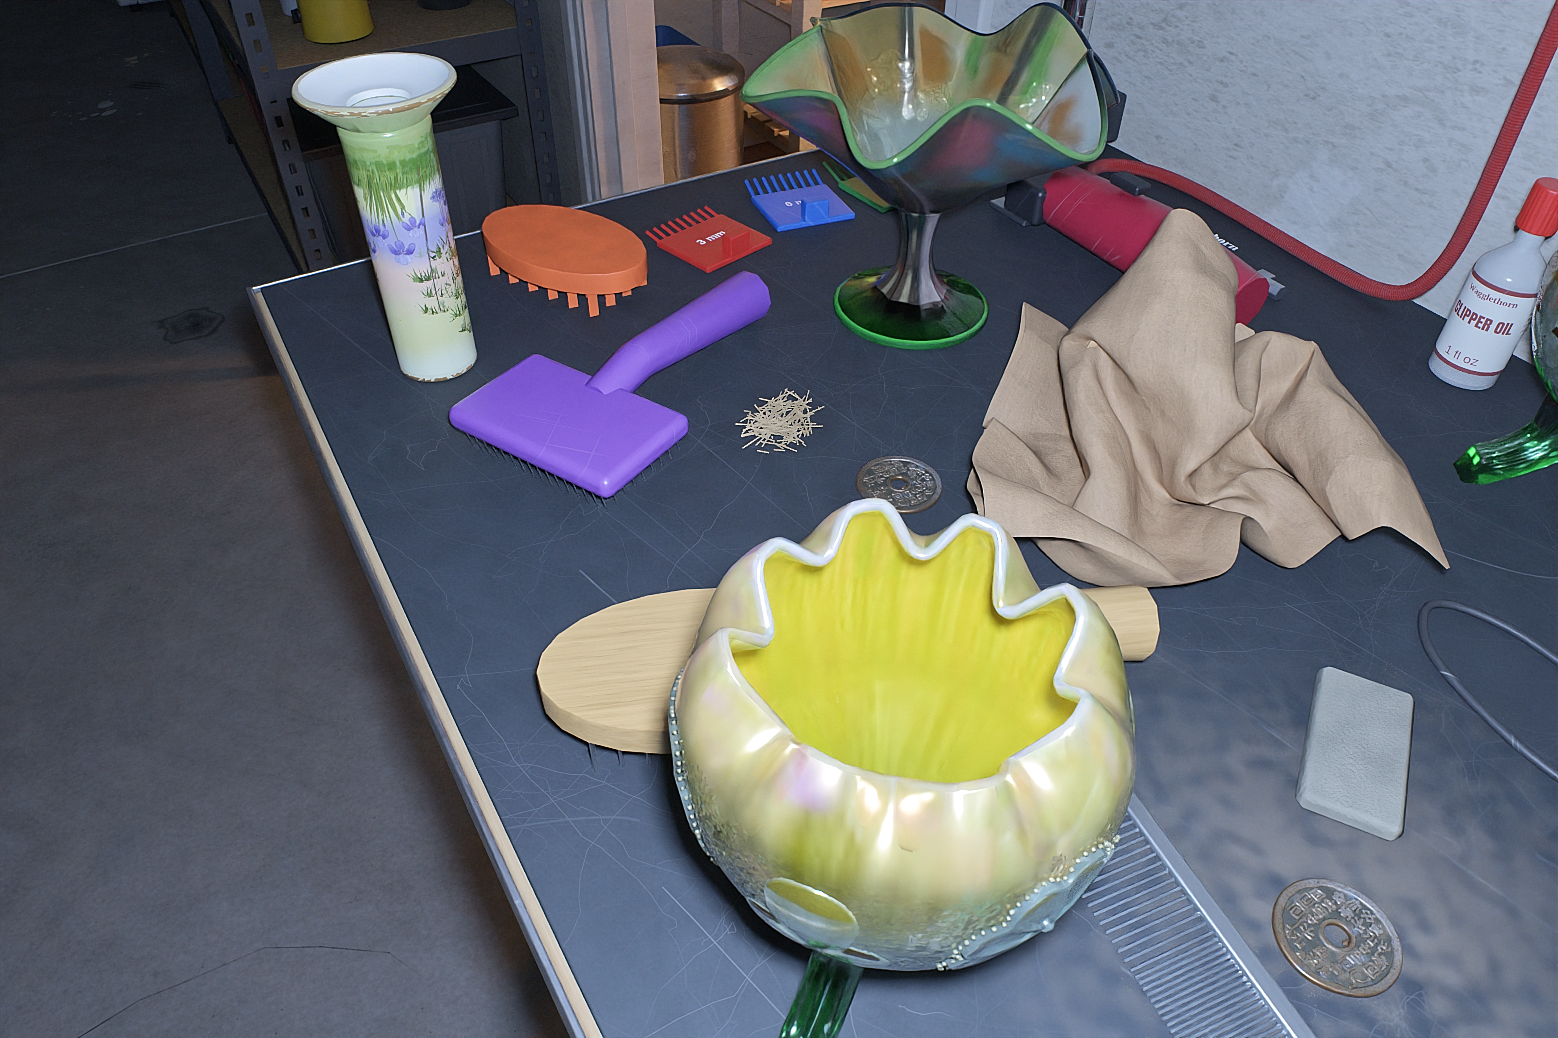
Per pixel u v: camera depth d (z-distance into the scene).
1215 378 0.414
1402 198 0.625
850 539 0.283
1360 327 0.579
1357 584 0.430
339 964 1.091
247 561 1.531
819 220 0.655
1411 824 0.346
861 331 0.559
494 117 1.840
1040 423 0.502
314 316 0.572
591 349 0.550
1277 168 0.691
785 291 0.596
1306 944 0.313
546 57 1.812
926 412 0.513
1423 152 0.604
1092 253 0.625
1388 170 0.626
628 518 0.454
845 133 0.449
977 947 0.219
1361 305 0.596
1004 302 0.591
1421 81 0.591
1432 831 0.344
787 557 0.257
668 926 0.318
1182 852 0.338
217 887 1.151
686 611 0.371
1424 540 0.386
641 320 0.572
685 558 0.436
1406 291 0.579
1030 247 0.640
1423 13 0.577
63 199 2.407
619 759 0.358
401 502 0.460
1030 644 0.287
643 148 1.797
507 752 0.364
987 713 0.301
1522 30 0.536
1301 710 0.381
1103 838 0.223
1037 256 0.631
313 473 1.681
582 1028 0.300
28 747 1.282
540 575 0.428
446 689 0.384
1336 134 0.647
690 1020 0.297
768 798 0.214
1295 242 0.634
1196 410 0.420
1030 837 0.210
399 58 0.468
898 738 0.310
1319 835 0.343
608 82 1.694
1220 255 0.441
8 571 1.508
